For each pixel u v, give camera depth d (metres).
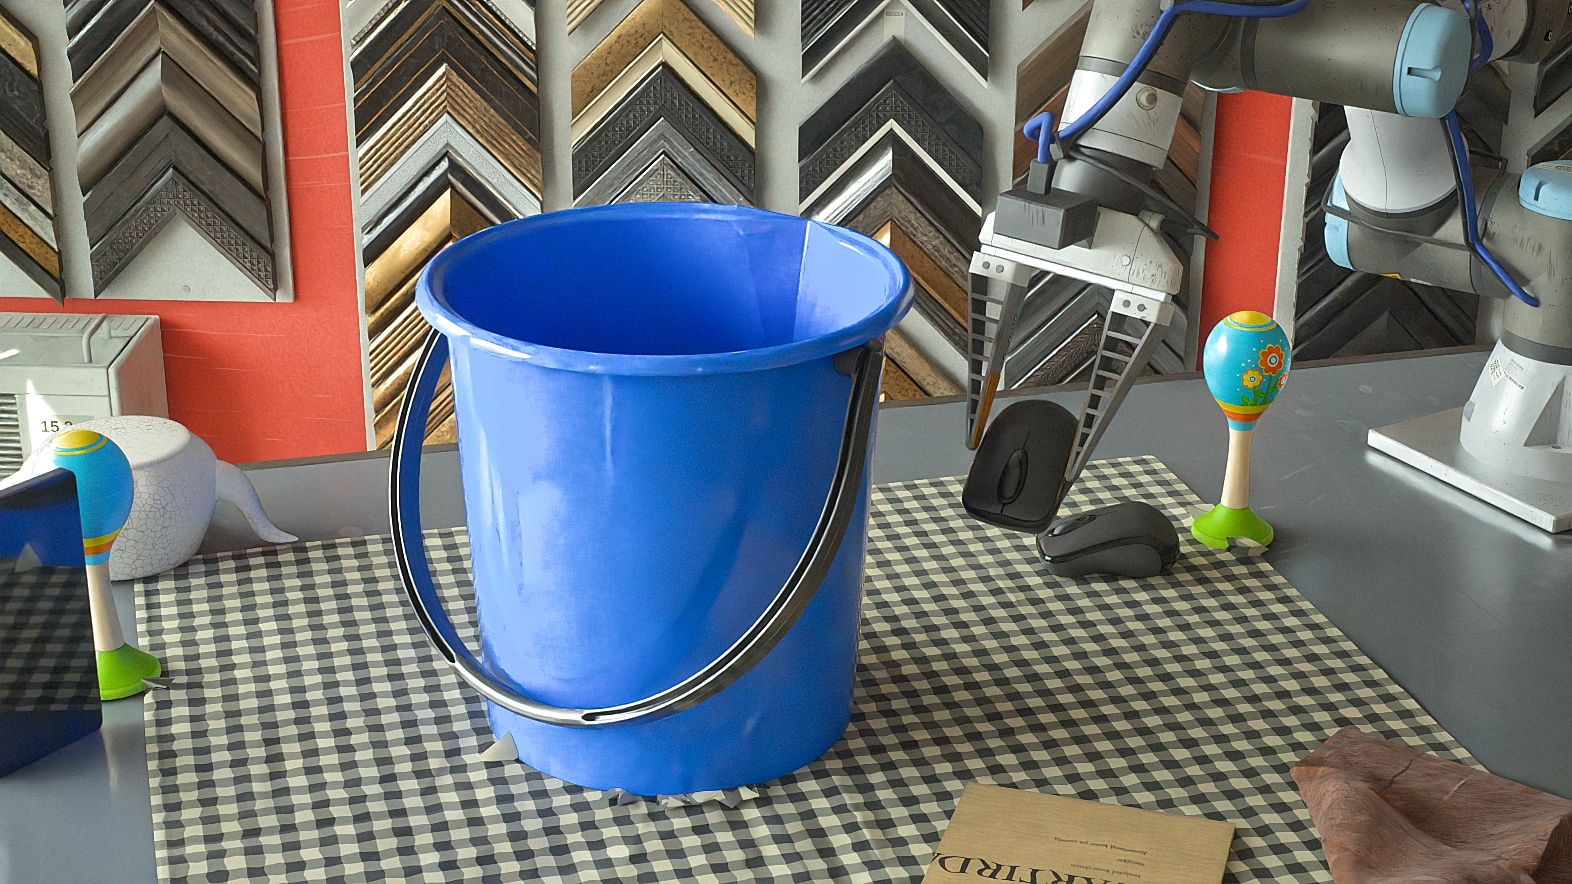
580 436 1.277
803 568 1.275
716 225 1.475
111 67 2.946
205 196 3.005
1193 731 1.440
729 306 1.489
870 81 2.922
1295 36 1.411
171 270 3.065
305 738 1.424
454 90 2.942
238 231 3.018
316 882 1.286
